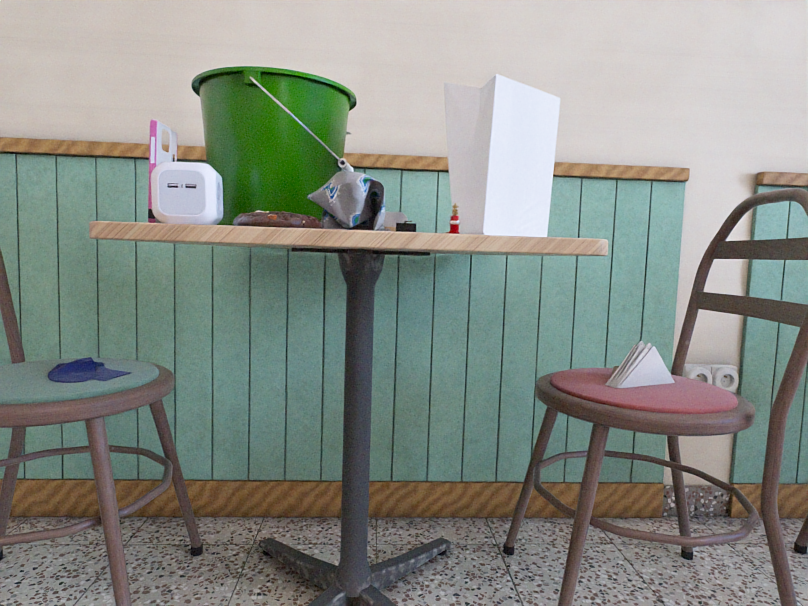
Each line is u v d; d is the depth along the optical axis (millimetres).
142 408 1400
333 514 1451
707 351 1494
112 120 1347
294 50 1359
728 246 1173
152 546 1284
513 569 1238
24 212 1341
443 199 1401
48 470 1399
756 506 1524
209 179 705
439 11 1372
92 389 912
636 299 1456
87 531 1342
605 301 1451
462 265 1419
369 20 1364
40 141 1314
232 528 1379
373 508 1456
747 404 984
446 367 1440
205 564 1218
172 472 1197
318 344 1414
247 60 1354
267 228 679
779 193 1020
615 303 1453
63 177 1339
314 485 1440
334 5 1356
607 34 1403
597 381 1080
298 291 1399
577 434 1478
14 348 1148
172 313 1384
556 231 1426
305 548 1297
